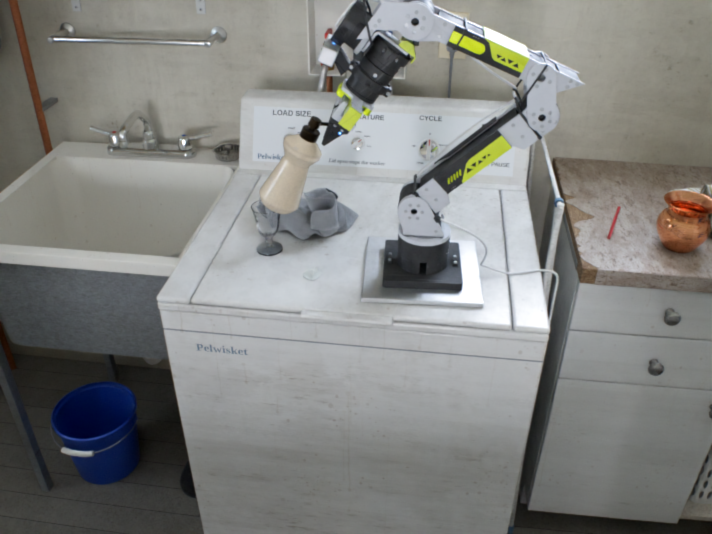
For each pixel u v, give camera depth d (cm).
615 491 174.5
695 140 174.7
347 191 156.0
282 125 163.3
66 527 187.1
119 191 190.2
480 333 116.7
